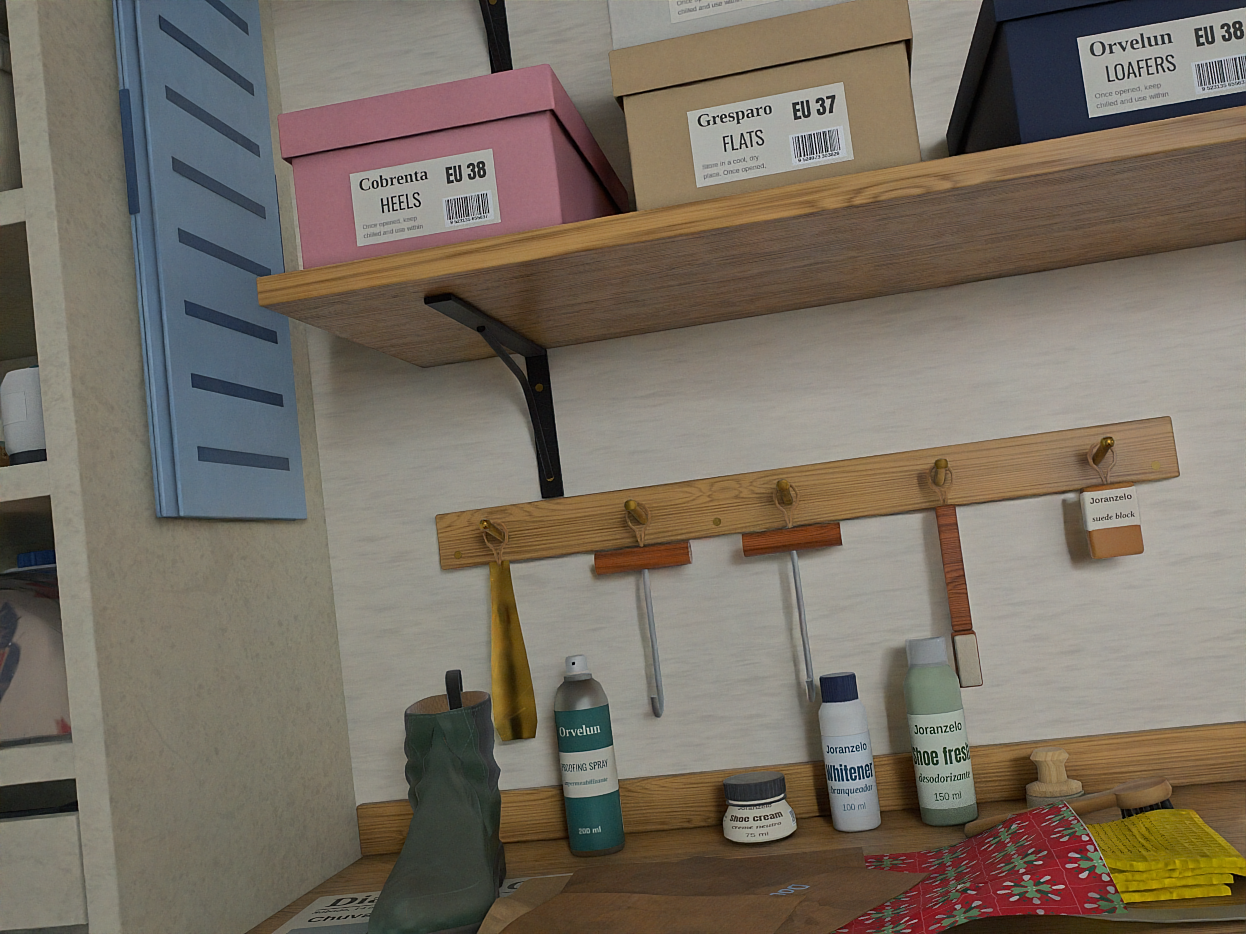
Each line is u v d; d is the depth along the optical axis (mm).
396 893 871
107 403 919
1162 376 1135
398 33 1288
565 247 875
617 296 1035
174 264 998
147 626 931
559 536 1212
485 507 1245
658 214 865
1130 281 1145
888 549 1172
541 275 929
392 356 1271
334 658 1245
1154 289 1140
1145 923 756
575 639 1222
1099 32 828
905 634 1165
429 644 1249
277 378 1155
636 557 1156
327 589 1251
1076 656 1137
